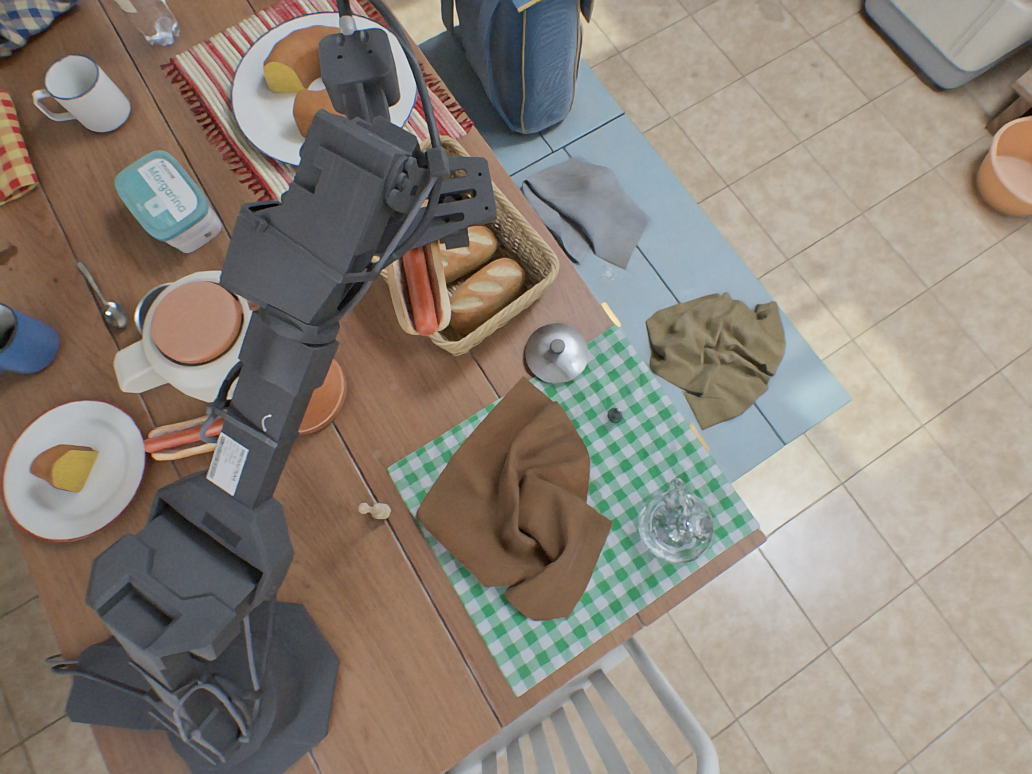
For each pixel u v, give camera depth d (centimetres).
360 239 30.4
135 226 87.3
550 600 72.8
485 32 103.1
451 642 72.8
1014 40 167.9
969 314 167.9
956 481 155.3
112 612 37.1
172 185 81.9
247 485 37.5
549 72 110.8
